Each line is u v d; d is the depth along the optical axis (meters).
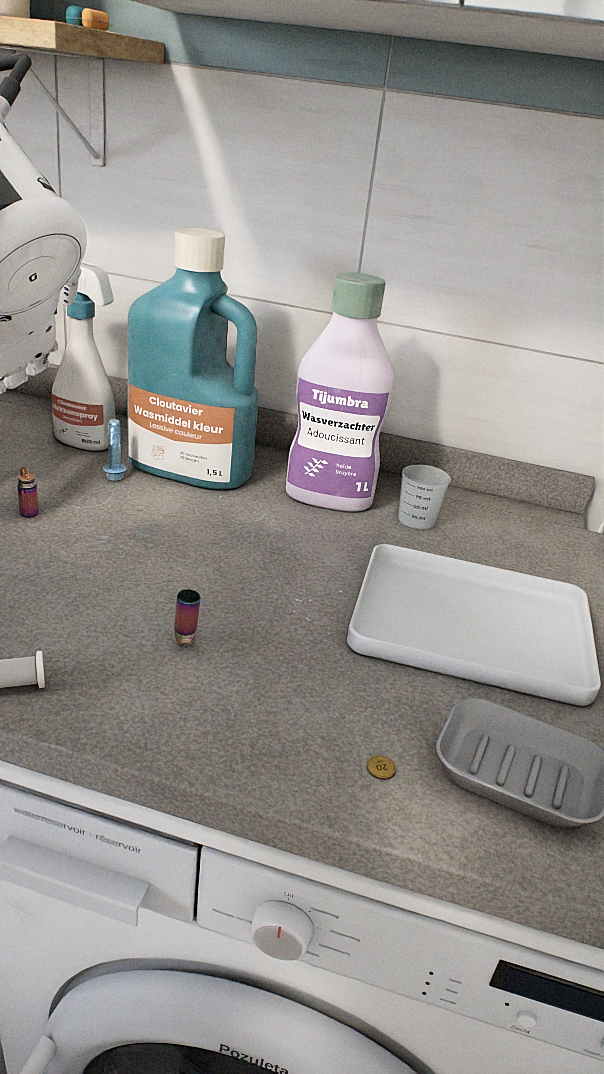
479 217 0.862
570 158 0.811
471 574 0.807
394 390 0.982
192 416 0.880
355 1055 0.627
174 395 0.876
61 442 0.989
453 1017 0.609
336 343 0.821
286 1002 0.644
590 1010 0.551
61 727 0.572
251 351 0.861
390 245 0.902
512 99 0.801
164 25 0.857
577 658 0.710
